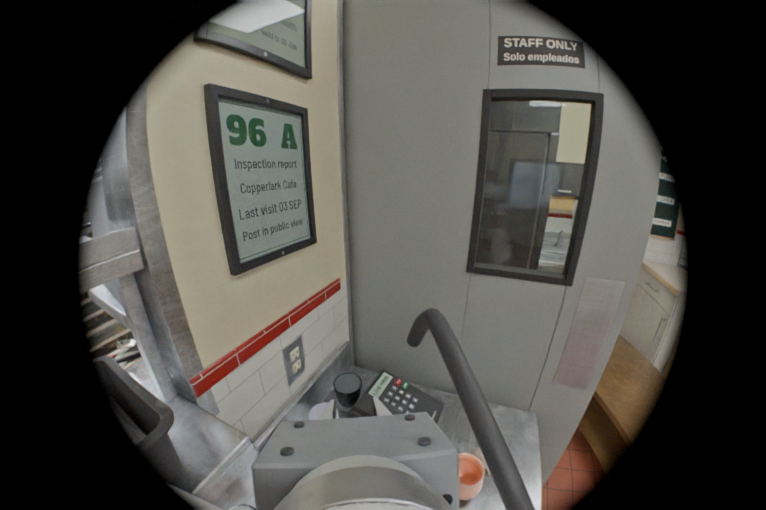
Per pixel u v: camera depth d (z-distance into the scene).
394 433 0.130
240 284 0.481
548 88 0.528
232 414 0.489
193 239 0.384
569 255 0.636
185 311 0.385
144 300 0.366
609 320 0.630
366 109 0.697
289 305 0.621
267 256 0.517
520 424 0.673
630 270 0.577
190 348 0.396
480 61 0.560
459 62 0.577
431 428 0.134
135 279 0.349
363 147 0.736
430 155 0.677
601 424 1.380
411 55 0.610
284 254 0.561
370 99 0.684
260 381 0.557
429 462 0.107
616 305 0.613
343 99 0.698
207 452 0.333
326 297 0.754
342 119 0.710
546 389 0.761
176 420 0.377
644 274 1.968
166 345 0.383
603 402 1.231
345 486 0.077
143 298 0.365
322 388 0.747
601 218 0.571
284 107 0.494
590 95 0.496
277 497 0.097
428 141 0.667
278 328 0.583
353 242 0.850
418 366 0.914
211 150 0.381
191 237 0.380
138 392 0.304
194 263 0.391
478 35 0.541
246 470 0.488
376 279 0.863
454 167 0.664
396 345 0.920
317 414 0.609
